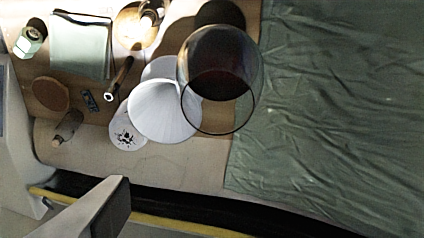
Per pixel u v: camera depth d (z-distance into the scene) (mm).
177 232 718
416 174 358
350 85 339
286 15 336
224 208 568
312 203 404
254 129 438
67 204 704
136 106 446
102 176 671
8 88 689
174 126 435
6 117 691
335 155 383
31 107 729
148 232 753
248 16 367
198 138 515
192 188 534
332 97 353
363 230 395
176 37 453
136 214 567
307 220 500
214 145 492
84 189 763
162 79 386
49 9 563
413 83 320
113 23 506
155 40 477
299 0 322
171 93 470
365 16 305
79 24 531
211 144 496
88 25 517
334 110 360
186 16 427
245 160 451
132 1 467
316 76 351
